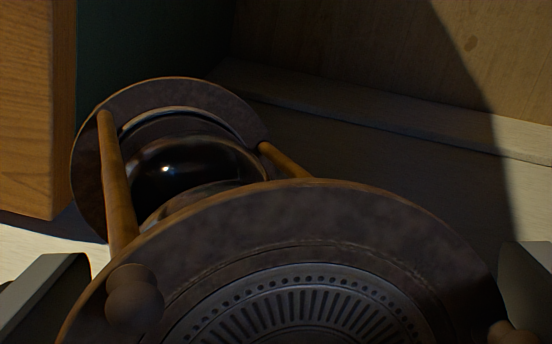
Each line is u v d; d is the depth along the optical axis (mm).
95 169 232
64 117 524
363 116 876
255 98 895
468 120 920
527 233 697
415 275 103
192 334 96
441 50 931
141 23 627
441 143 870
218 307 96
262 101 895
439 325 106
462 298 105
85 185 233
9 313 94
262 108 880
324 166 759
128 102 229
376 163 787
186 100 233
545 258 107
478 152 863
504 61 920
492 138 875
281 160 216
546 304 99
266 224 94
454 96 958
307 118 874
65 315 109
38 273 108
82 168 231
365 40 947
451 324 107
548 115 943
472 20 904
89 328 92
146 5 628
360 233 98
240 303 96
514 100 943
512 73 926
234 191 93
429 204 719
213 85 234
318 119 877
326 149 800
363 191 96
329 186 95
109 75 587
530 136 902
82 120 558
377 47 948
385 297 102
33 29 472
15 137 520
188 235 92
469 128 894
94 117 227
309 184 94
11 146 525
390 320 103
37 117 506
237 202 92
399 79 963
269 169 248
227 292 95
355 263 99
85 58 532
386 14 923
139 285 83
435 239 101
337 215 96
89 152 230
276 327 99
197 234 92
